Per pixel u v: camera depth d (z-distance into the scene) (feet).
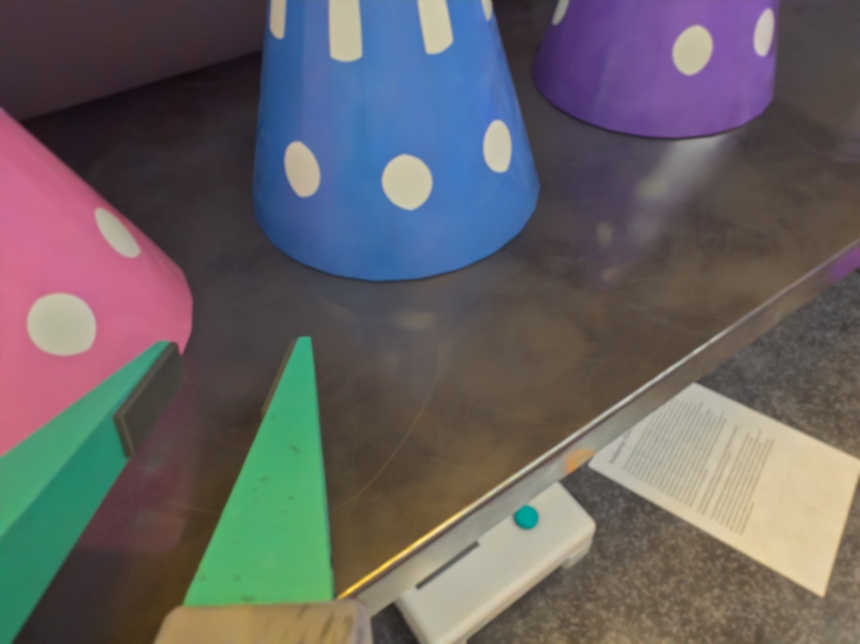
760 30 0.805
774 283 0.667
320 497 0.335
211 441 0.549
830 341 2.555
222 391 0.584
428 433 0.552
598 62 0.831
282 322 0.639
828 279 0.727
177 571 0.476
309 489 0.341
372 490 0.517
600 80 0.838
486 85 0.618
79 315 0.511
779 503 2.104
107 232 0.556
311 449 0.374
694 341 0.616
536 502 1.884
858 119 0.868
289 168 0.644
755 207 0.749
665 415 2.332
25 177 0.481
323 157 0.614
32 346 0.485
